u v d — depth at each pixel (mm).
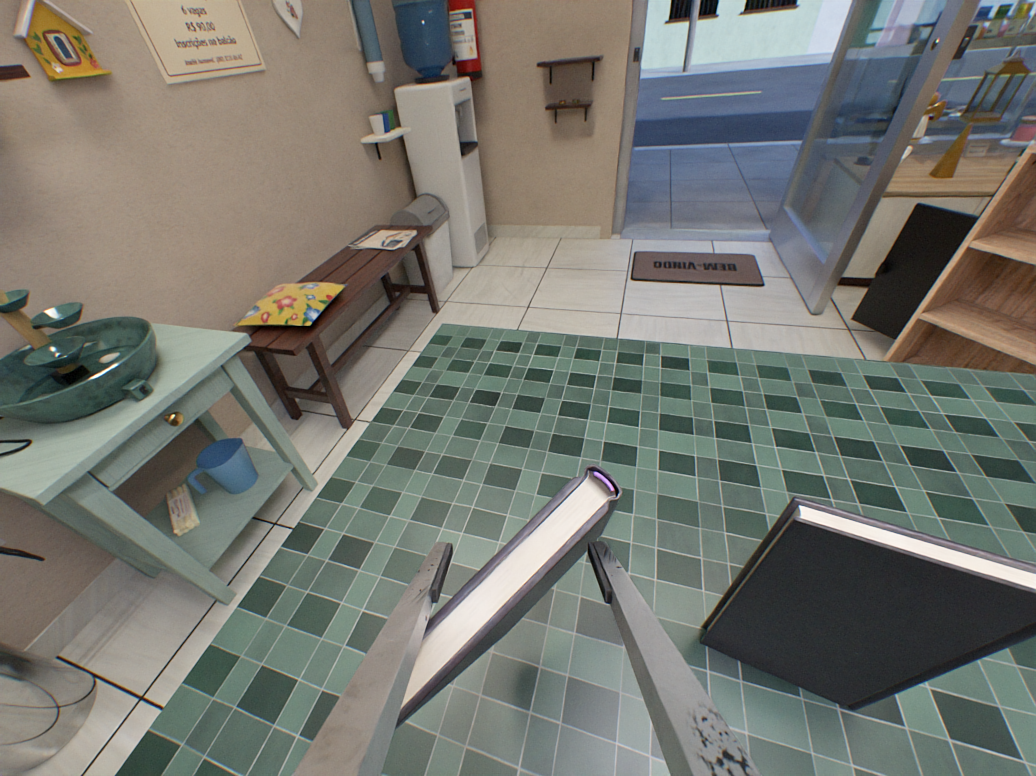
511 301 2289
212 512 1198
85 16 979
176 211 1233
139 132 1116
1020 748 277
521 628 364
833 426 499
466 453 524
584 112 2372
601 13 2069
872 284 1613
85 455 756
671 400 560
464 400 601
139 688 1011
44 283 975
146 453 887
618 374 612
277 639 377
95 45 1004
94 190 1041
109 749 923
